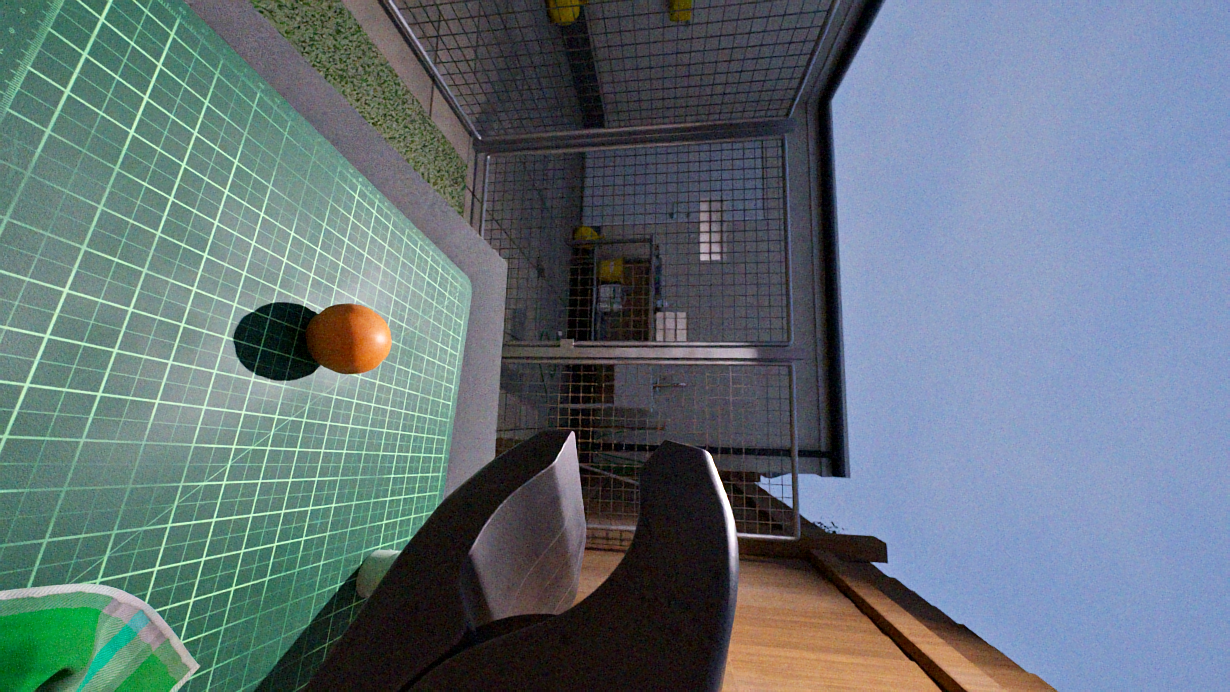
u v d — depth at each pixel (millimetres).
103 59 214
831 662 929
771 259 4027
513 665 67
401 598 78
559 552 135
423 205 503
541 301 3024
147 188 232
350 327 319
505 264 766
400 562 86
